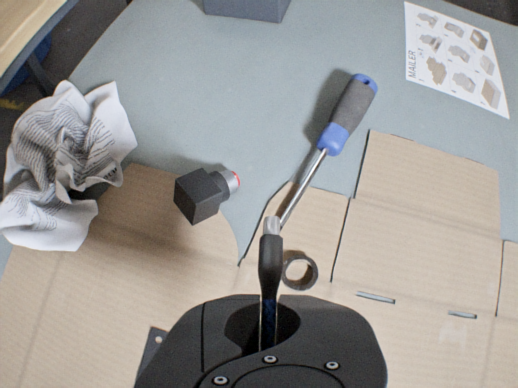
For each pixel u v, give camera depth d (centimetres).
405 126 37.0
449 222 31.5
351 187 34.2
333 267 30.9
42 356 27.8
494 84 39.7
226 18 46.8
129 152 36.1
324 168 35.3
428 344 26.6
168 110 39.8
